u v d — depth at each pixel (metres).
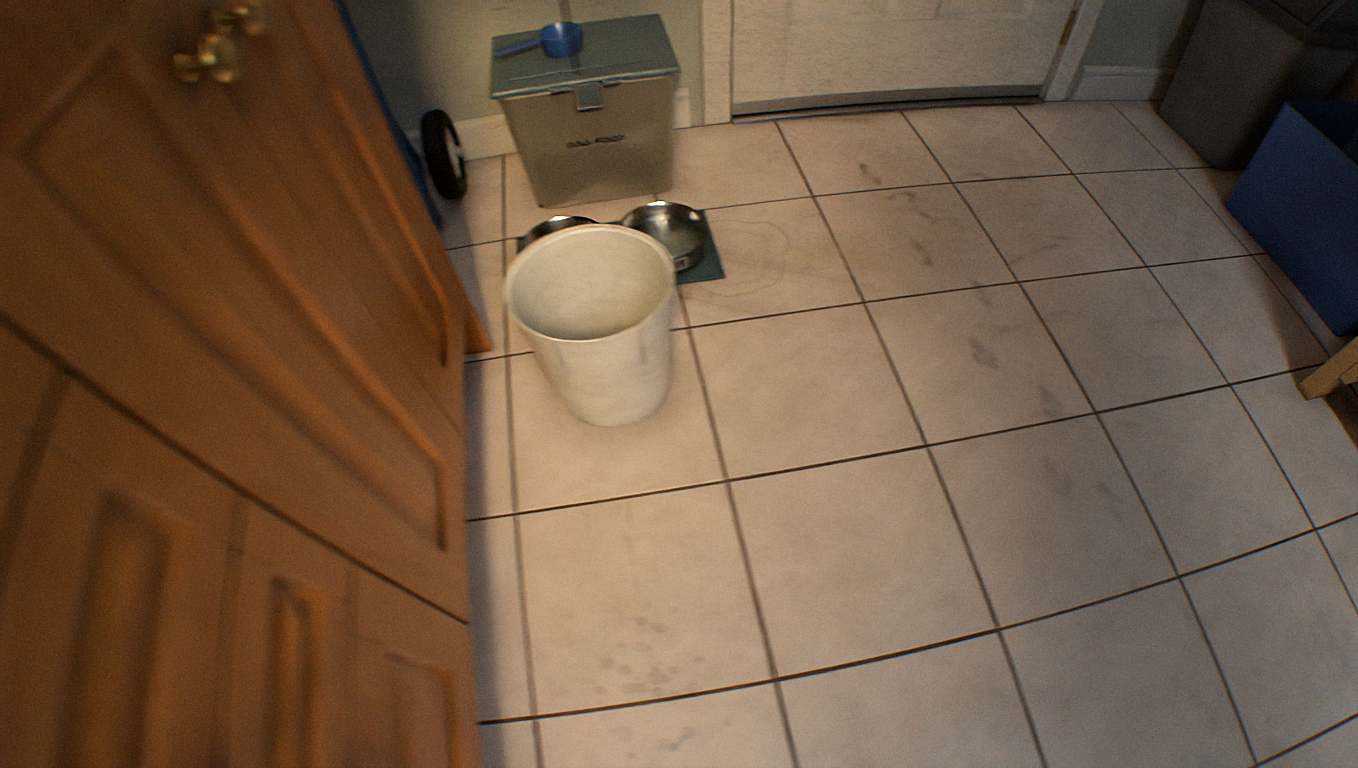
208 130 0.356
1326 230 1.025
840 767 0.744
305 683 0.378
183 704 0.257
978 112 1.477
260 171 0.421
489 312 1.174
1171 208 1.278
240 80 0.397
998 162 1.364
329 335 0.519
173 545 0.287
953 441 0.991
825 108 1.481
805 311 1.145
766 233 1.254
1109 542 0.881
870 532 0.916
